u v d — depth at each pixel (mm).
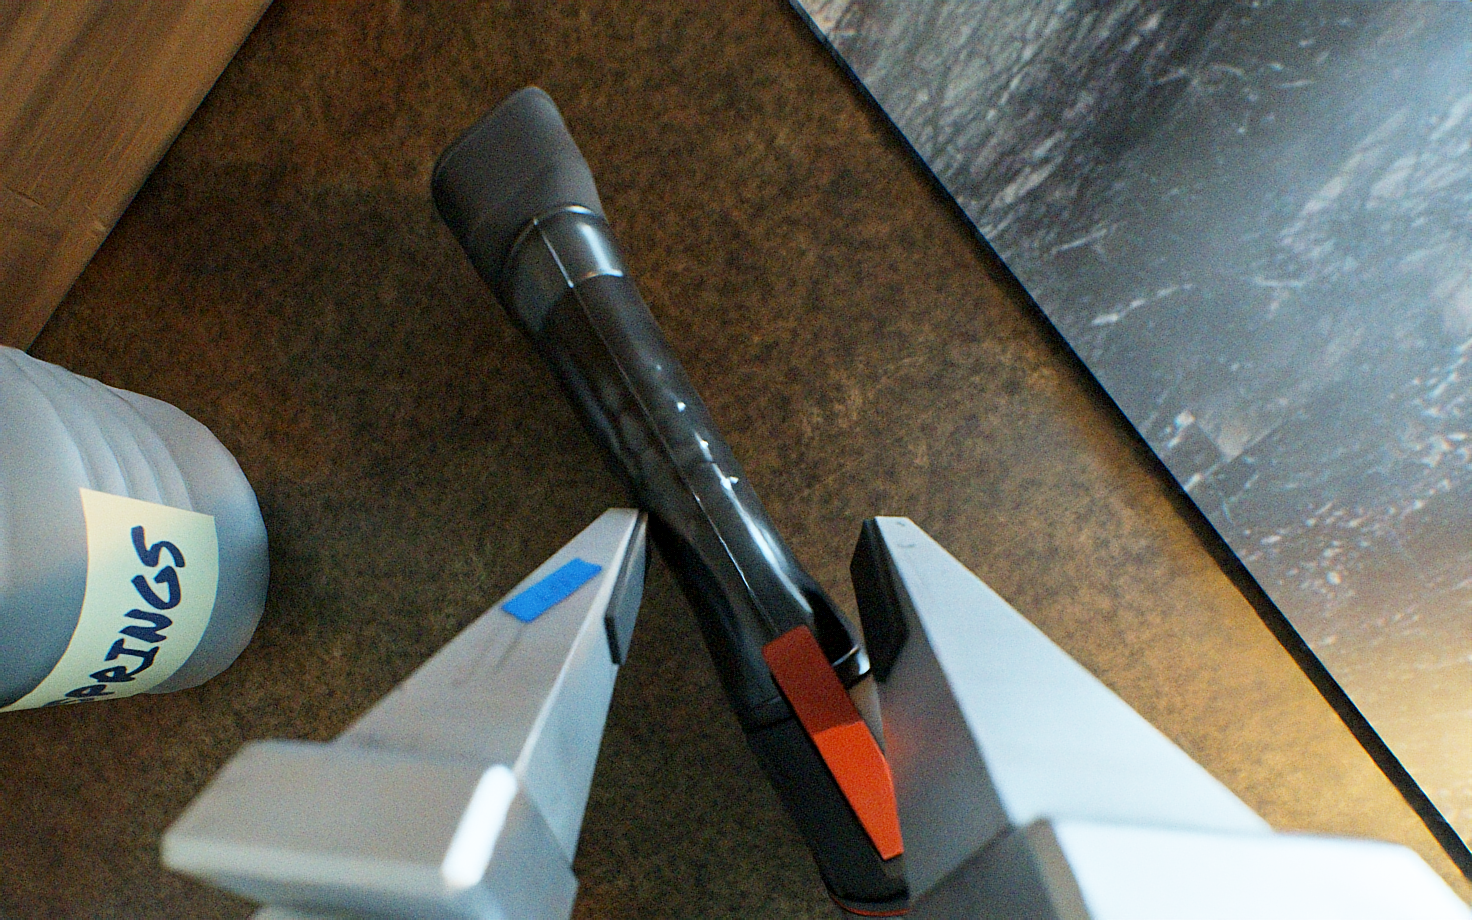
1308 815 107
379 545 125
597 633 68
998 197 97
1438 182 89
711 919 128
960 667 55
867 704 82
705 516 85
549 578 71
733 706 95
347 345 119
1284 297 94
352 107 111
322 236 116
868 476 109
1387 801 105
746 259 106
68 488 92
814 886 123
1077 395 102
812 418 109
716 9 100
